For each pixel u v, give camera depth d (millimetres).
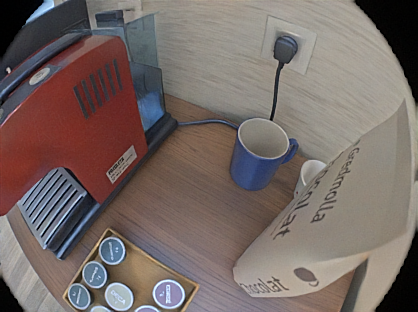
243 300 247
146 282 255
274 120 400
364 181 90
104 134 238
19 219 290
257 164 281
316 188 149
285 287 128
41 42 247
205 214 323
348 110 276
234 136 414
